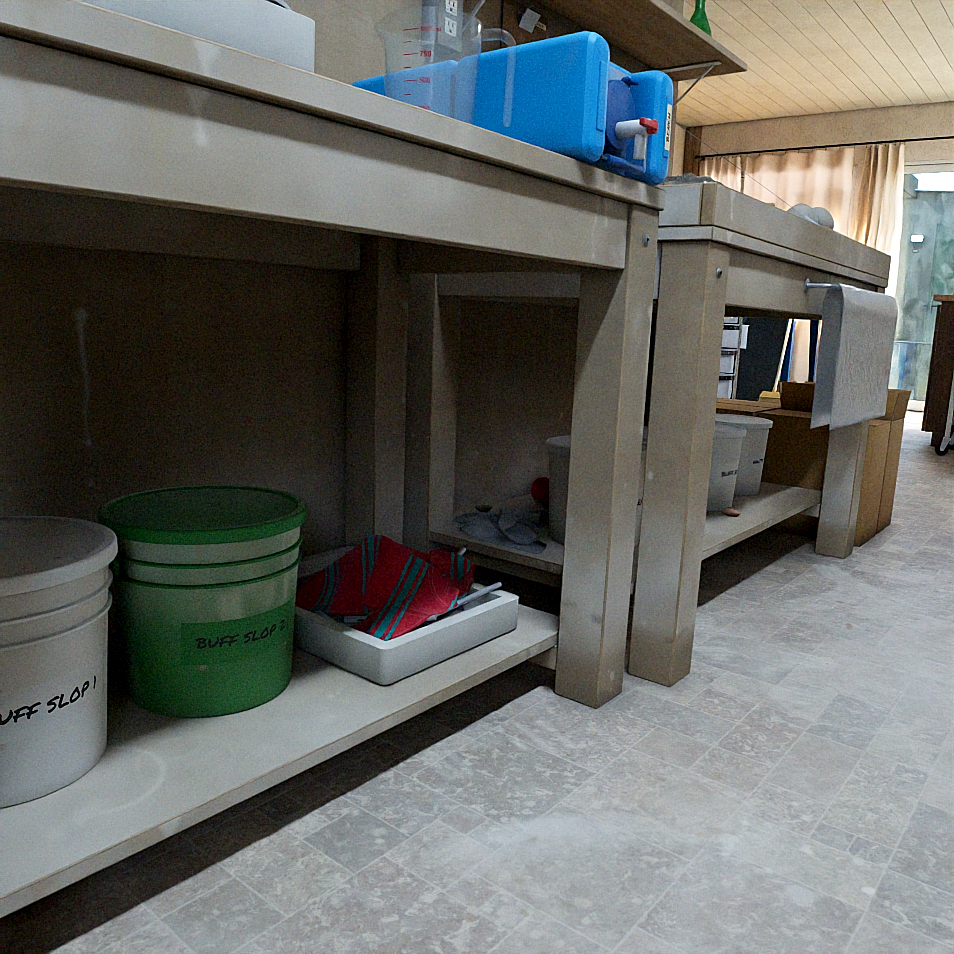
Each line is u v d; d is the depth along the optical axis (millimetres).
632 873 864
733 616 1670
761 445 2094
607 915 799
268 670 997
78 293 1109
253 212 649
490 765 1070
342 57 1397
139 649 949
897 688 1348
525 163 894
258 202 651
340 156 708
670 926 785
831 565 2068
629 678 1355
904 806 1001
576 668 1254
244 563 931
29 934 731
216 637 939
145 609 929
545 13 1816
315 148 686
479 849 895
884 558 2153
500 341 1869
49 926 743
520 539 1574
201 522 939
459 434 1804
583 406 1189
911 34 4898
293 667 1113
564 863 877
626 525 1223
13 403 1064
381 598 1210
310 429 1472
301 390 1442
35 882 665
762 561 2082
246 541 931
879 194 6540
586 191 1018
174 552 904
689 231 1203
